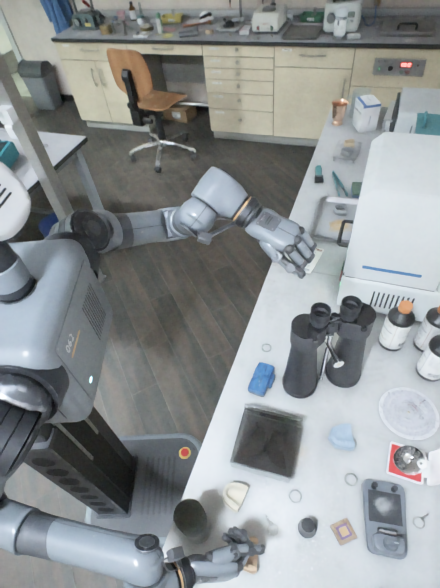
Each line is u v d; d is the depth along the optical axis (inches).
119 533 27.19
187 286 101.29
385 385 44.35
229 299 97.20
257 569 34.13
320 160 75.88
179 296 99.25
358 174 71.75
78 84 150.95
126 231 36.15
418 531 34.97
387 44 108.91
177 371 84.99
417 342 46.35
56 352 24.42
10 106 68.64
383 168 39.96
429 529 35.00
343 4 111.52
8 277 23.85
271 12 120.23
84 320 28.93
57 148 89.91
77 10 141.97
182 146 139.98
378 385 44.42
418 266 42.87
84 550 26.27
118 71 118.69
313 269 57.09
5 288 24.24
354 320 36.71
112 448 53.83
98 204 104.66
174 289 100.98
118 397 82.08
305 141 140.67
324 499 37.28
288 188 125.74
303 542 35.16
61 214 87.00
